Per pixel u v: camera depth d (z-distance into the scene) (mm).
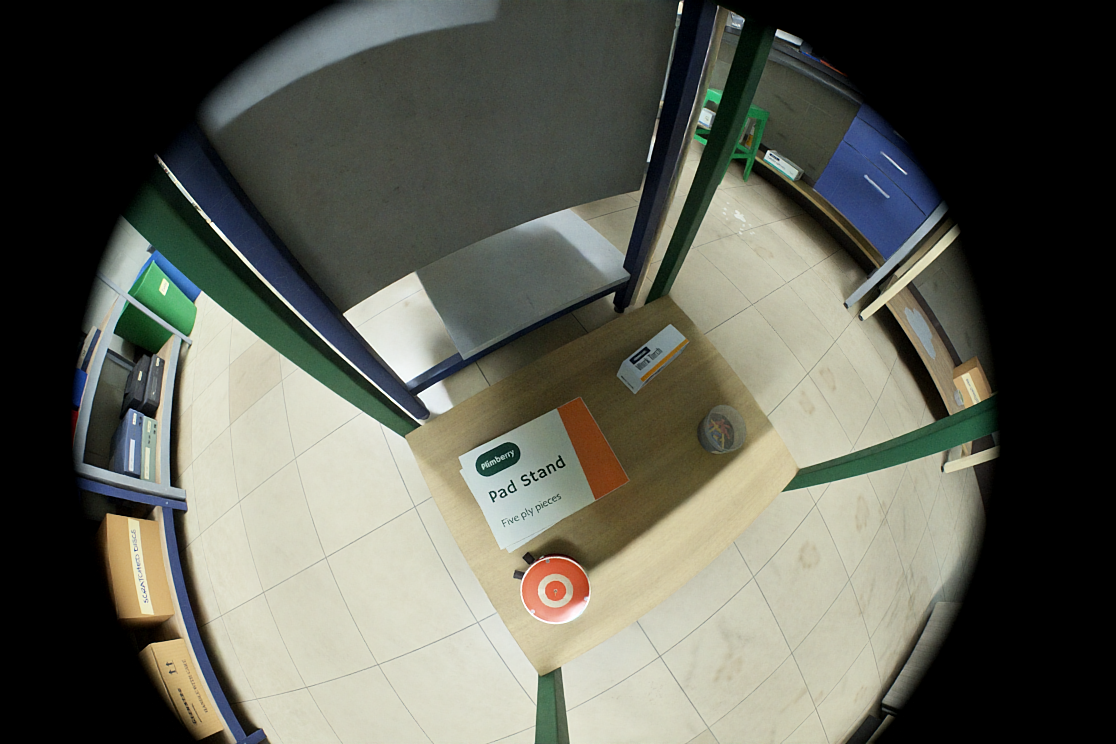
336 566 599
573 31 159
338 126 167
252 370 799
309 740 411
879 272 603
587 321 793
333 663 513
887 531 543
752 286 843
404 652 535
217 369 819
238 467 684
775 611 525
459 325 610
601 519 460
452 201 323
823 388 713
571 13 136
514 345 773
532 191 368
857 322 808
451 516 468
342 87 134
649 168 402
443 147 250
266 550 604
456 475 489
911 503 557
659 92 264
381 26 96
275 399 754
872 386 712
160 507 516
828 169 555
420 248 362
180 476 674
